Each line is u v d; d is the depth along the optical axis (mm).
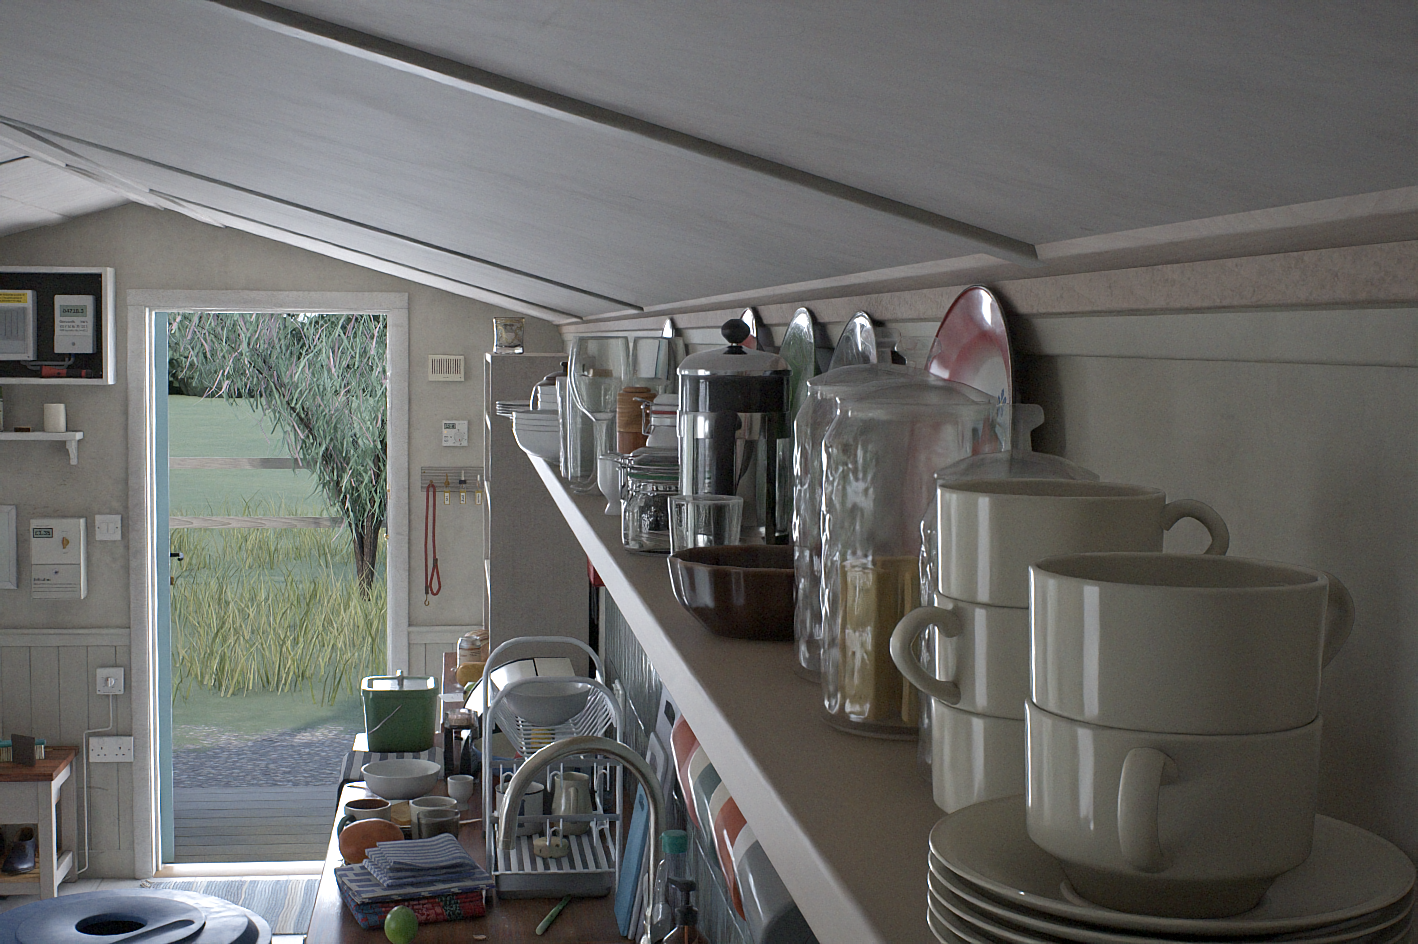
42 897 5624
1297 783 506
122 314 5896
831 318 1647
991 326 1139
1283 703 500
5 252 5830
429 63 938
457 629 6103
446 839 3014
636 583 1442
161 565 6102
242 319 12187
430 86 1066
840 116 778
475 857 3244
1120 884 513
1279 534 781
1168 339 885
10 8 1295
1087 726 508
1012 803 595
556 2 711
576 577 4502
